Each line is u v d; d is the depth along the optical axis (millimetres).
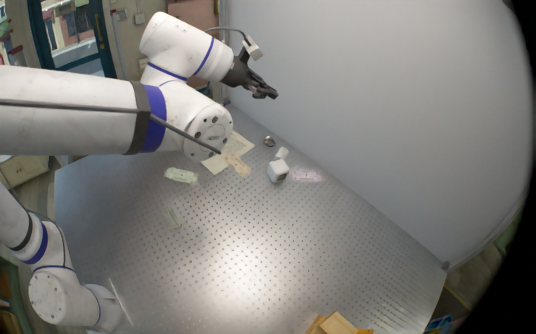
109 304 331
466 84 235
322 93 754
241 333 336
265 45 909
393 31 411
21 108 99
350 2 489
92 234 571
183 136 240
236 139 1076
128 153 215
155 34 319
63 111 135
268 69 961
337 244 569
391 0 365
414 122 449
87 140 161
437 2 228
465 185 265
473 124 232
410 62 401
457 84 268
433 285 234
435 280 248
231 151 1000
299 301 414
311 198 758
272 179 824
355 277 440
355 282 424
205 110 265
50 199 1302
